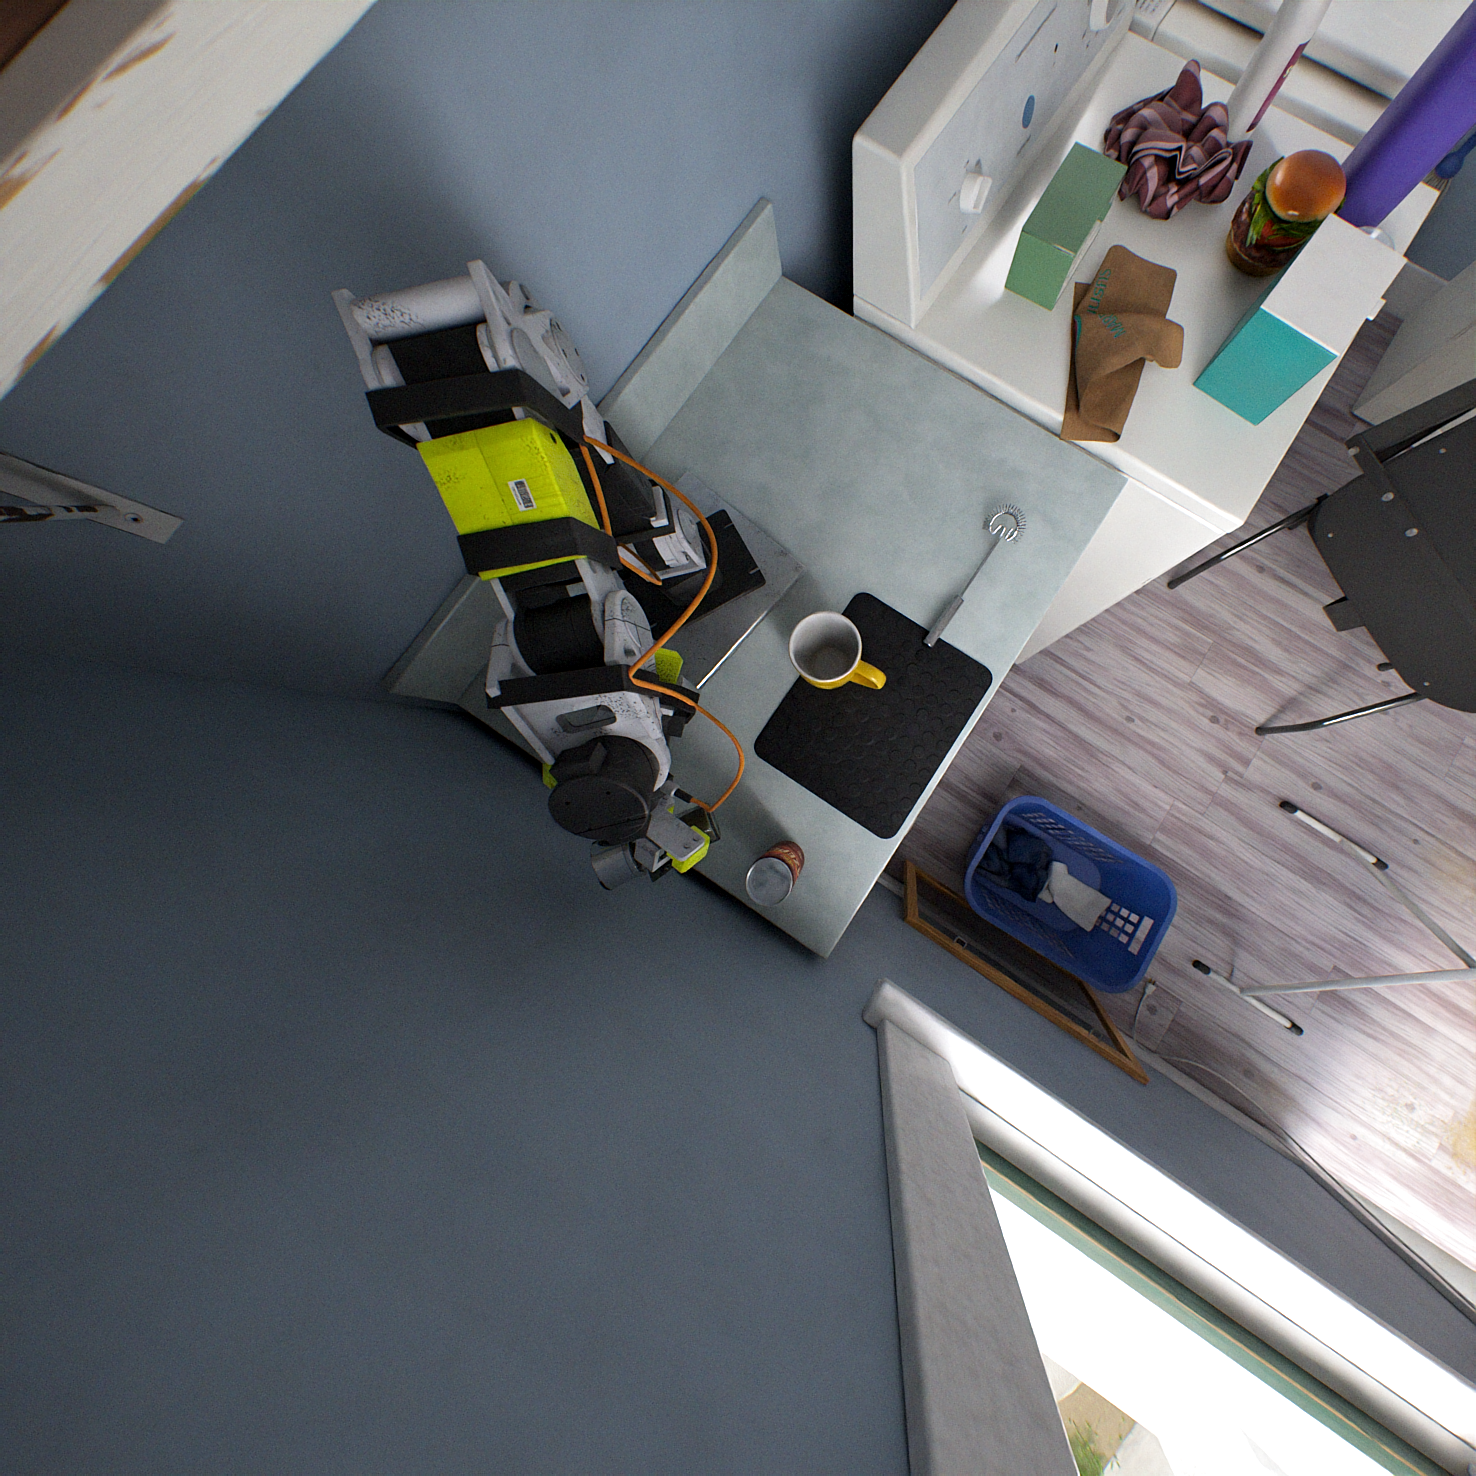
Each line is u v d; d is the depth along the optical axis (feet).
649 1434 0.554
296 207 1.009
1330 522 3.481
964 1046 1.762
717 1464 0.565
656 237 1.709
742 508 2.143
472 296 0.745
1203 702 5.039
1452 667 3.190
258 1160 0.566
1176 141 2.081
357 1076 0.698
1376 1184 4.504
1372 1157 4.531
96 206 0.423
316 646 1.508
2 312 0.414
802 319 2.253
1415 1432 1.619
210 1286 0.471
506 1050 0.867
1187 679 5.068
